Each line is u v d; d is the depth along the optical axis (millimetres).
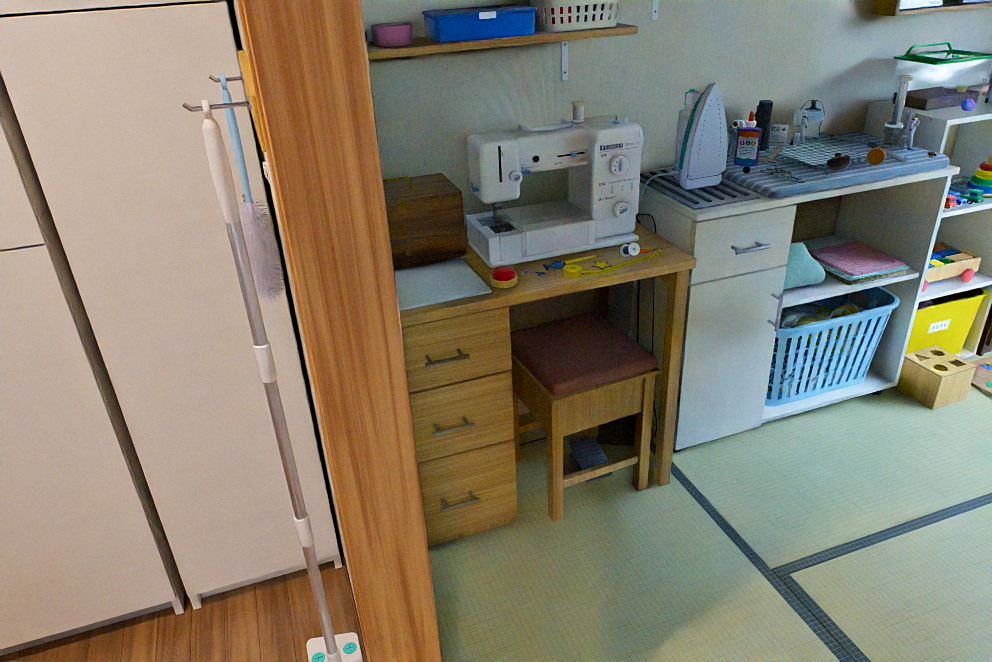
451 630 1649
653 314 1983
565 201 1860
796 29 2098
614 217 1763
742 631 1611
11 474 1417
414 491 974
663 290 1987
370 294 824
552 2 1678
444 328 1567
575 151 1683
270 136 713
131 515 1546
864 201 2317
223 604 1745
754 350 2039
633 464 2014
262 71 685
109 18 1145
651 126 2077
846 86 2247
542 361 1828
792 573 1749
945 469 2052
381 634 1073
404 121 1832
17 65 1131
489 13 1629
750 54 2083
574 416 1814
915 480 2018
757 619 1637
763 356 2062
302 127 720
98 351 1453
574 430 1835
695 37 2002
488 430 1733
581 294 2254
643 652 1576
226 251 1368
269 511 1662
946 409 2301
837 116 2286
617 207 1741
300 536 1163
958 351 2555
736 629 1616
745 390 2099
